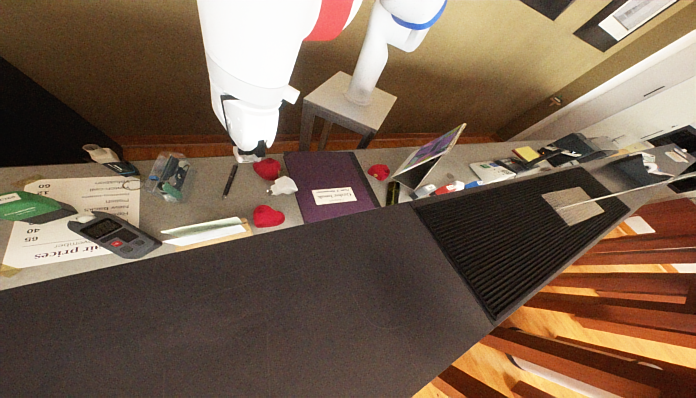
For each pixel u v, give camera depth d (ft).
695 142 6.541
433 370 0.596
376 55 1.884
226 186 1.364
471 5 3.343
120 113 3.309
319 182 1.581
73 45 2.371
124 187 1.187
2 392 0.354
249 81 0.569
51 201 0.945
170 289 0.499
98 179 1.165
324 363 0.521
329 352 0.537
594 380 2.559
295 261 0.630
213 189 1.354
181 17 2.420
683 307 3.033
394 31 1.678
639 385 2.202
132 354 0.425
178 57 2.802
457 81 5.112
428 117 6.382
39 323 0.407
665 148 4.262
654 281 3.957
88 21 2.224
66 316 0.423
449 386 2.968
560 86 7.059
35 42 2.255
